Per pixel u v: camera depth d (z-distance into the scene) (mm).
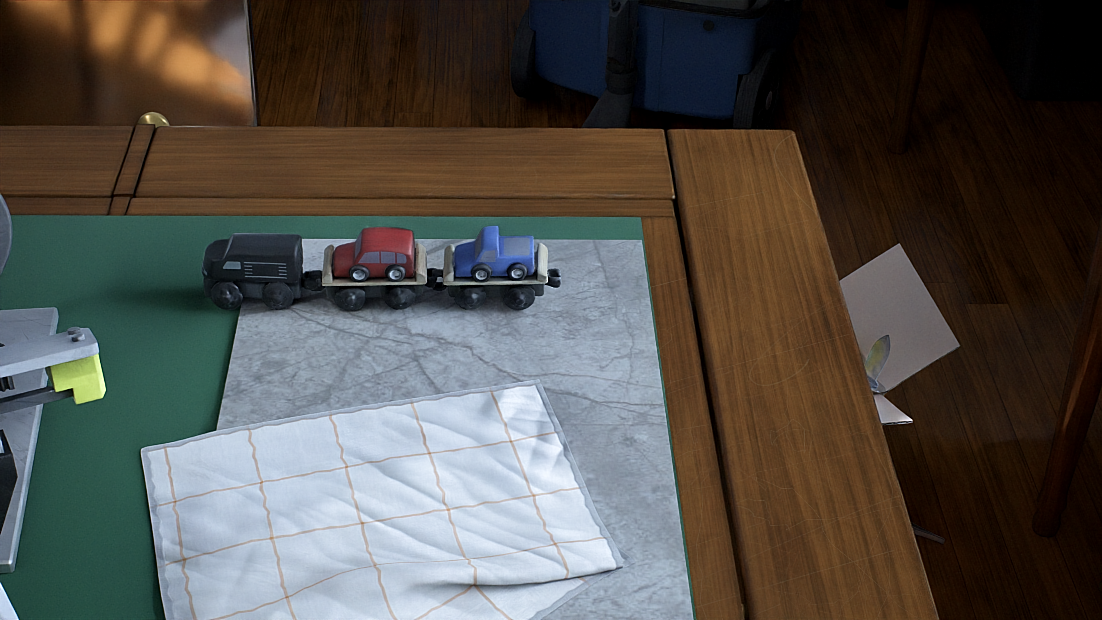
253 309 1048
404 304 1046
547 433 954
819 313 1064
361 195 1166
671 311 1062
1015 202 2623
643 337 1034
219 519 892
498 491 915
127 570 865
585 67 2701
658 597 855
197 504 901
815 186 2646
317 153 1208
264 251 1024
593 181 1186
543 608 845
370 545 878
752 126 2639
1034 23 2805
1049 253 2509
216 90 1956
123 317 1042
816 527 904
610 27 2536
